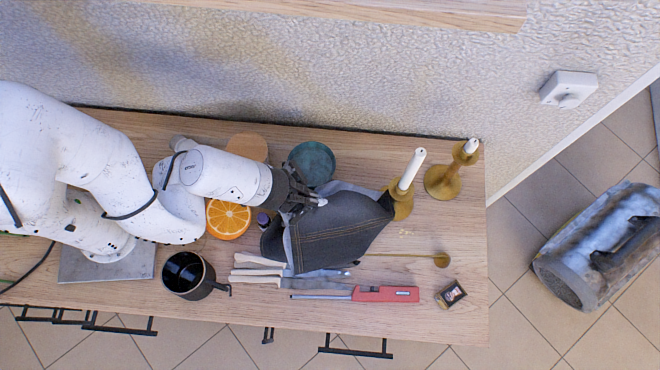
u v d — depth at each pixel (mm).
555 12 625
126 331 958
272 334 1205
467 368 1639
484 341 881
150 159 999
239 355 1641
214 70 855
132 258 911
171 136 1019
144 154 1003
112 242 864
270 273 903
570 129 951
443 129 1005
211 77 880
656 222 1368
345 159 1007
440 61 760
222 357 1638
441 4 341
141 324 1672
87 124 488
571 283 1432
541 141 1018
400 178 882
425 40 710
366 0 341
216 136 1022
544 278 1618
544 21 645
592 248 1467
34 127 424
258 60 808
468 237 951
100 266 904
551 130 963
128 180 541
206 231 946
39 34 794
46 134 435
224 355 1640
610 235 1469
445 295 896
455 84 824
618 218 1489
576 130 952
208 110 1022
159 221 578
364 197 885
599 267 1436
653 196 1496
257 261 899
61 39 802
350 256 870
